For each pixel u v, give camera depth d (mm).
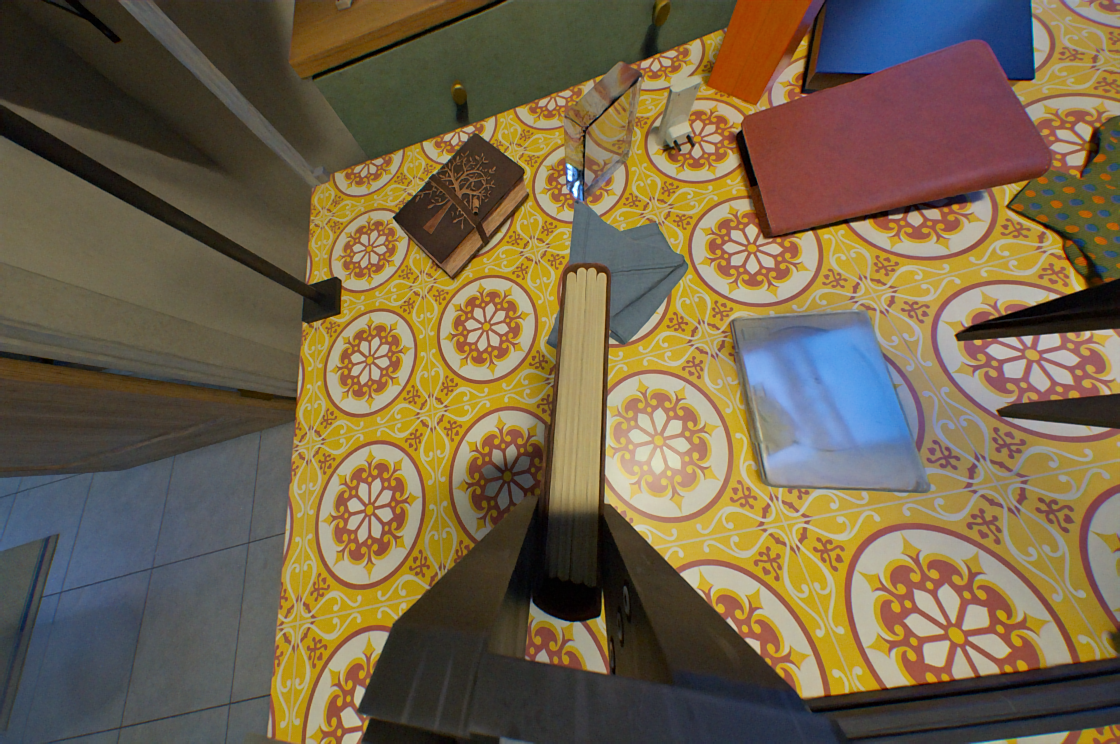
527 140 459
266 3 647
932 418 272
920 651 232
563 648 268
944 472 260
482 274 402
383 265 436
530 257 396
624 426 314
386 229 456
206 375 776
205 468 1196
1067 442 253
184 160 810
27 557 1209
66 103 620
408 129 572
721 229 360
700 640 50
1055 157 319
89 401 682
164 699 971
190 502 1163
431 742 51
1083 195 299
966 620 233
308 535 338
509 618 65
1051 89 341
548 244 397
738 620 254
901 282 309
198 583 1063
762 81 381
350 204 485
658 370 325
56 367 599
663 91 440
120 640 1052
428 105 544
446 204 386
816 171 332
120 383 677
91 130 646
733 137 395
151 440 1024
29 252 531
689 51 453
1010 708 203
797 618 248
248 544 1074
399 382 375
